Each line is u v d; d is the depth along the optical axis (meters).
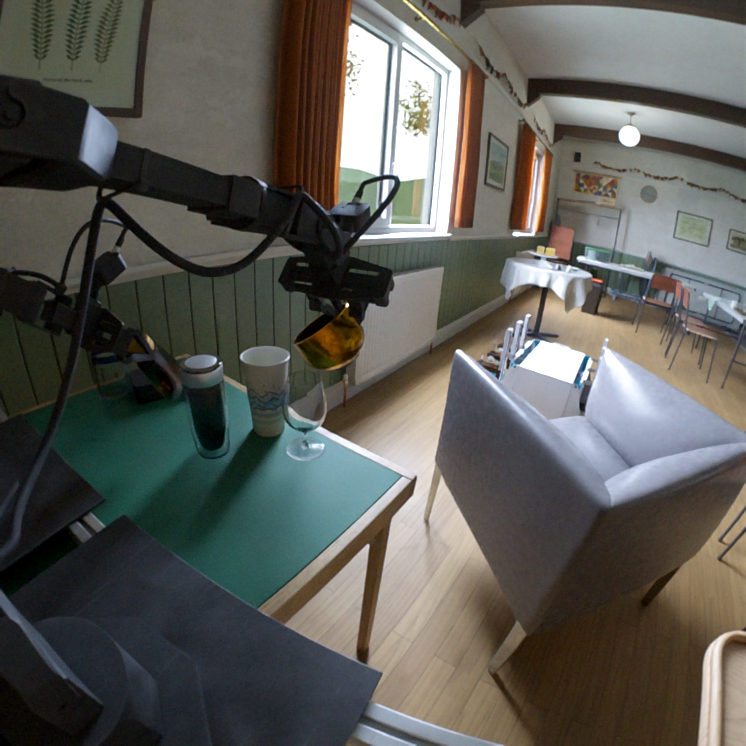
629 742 0.513
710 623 0.778
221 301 1.329
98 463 0.551
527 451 0.727
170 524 0.463
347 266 0.465
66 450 0.564
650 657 0.739
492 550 0.839
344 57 1.298
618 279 6.358
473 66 2.210
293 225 0.327
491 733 0.627
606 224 6.197
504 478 0.807
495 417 0.862
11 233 0.682
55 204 0.758
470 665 0.823
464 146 2.442
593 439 1.073
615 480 0.621
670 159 5.021
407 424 2.014
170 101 0.913
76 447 0.578
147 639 0.262
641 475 0.592
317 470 0.611
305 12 1.062
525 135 3.657
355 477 0.602
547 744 0.571
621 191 5.813
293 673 0.265
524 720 0.648
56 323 0.385
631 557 0.580
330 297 0.452
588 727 0.589
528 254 5.009
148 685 0.204
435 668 0.820
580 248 6.656
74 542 0.394
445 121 2.453
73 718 0.125
